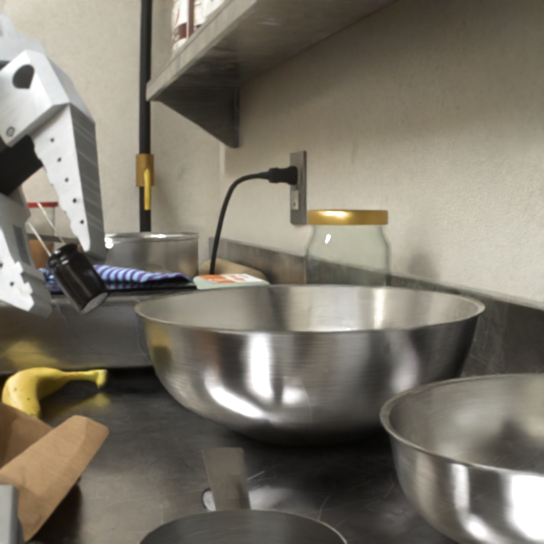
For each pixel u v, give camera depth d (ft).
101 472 1.737
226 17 2.996
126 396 2.445
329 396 1.703
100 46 5.545
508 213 2.326
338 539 1.027
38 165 1.129
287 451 1.912
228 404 1.765
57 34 5.430
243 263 4.941
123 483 1.672
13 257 1.031
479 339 2.325
